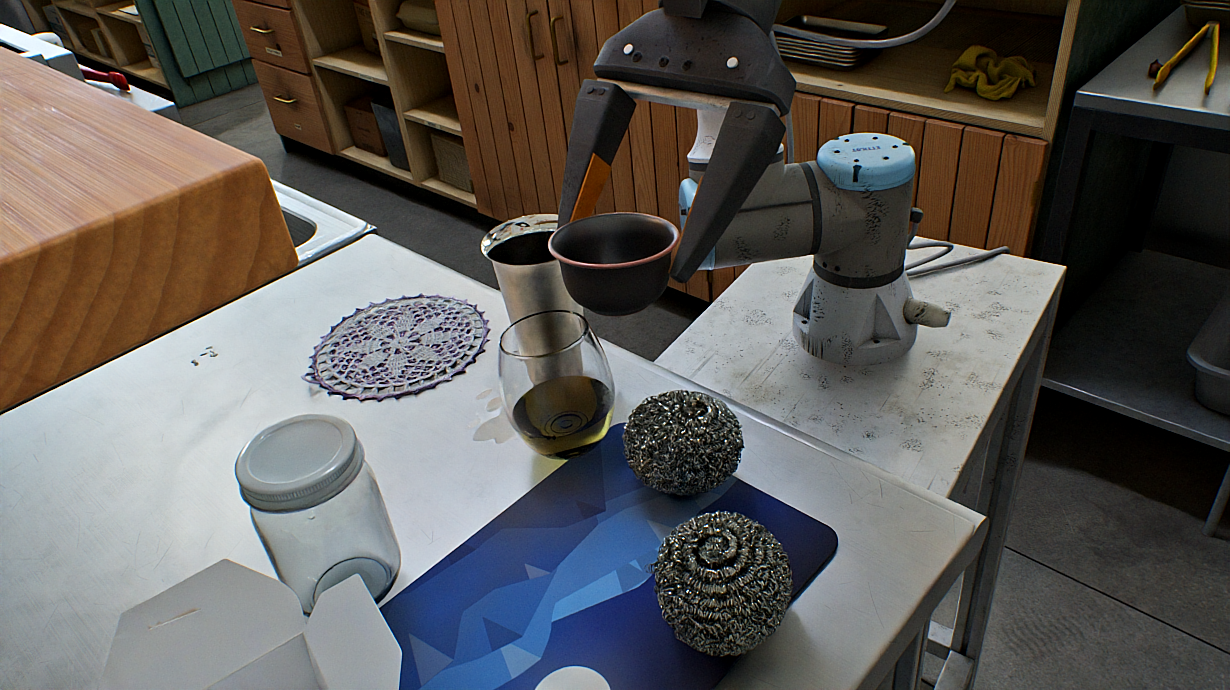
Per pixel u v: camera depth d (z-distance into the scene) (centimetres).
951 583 62.2
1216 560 166.1
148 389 85.5
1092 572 166.4
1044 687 148.8
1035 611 160.7
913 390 86.7
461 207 310.0
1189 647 152.4
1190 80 146.1
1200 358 162.1
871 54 188.6
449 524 67.2
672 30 48.3
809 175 83.2
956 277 102.0
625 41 49.7
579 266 44.9
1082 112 148.3
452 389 80.9
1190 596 160.4
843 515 64.3
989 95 167.3
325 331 90.9
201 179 14.7
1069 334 189.1
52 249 13.3
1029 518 178.1
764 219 82.2
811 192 82.4
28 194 14.8
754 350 94.3
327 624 48.2
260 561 66.1
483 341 86.4
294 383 84.0
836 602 58.3
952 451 79.4
